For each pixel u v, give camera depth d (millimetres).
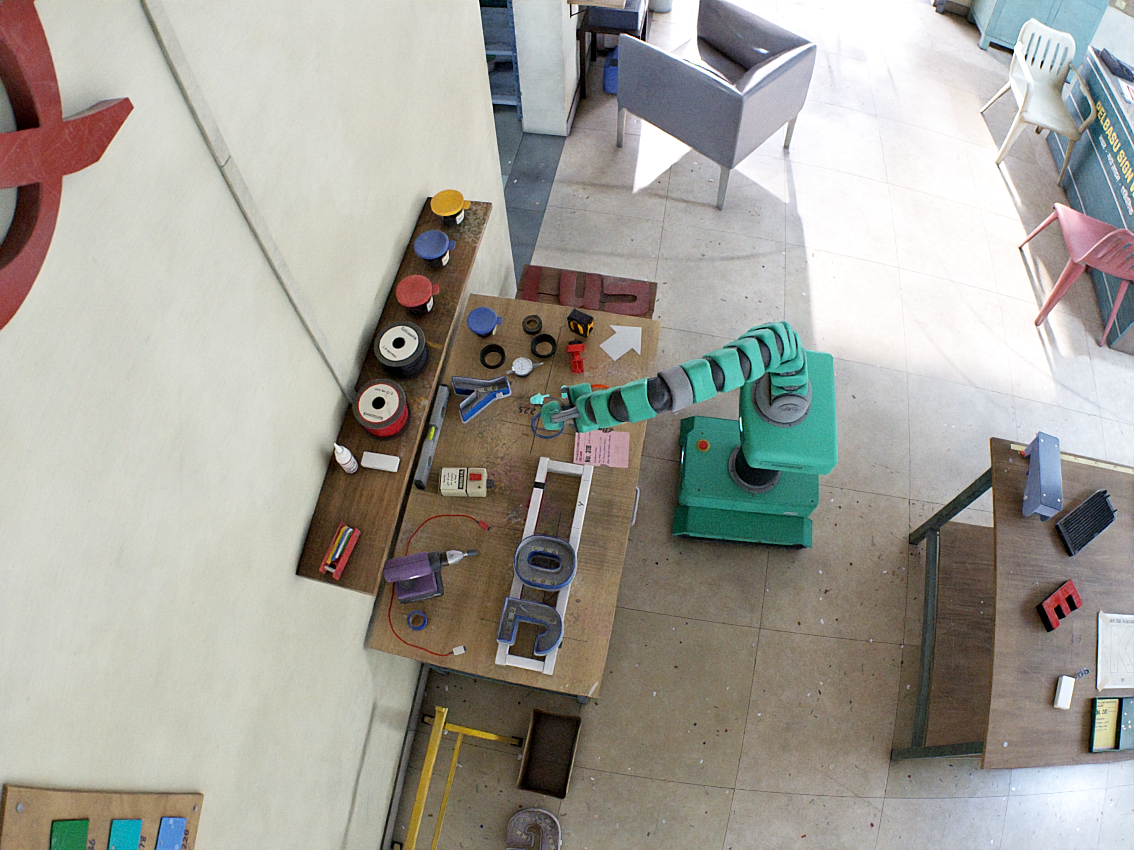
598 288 2656
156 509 847
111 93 604
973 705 2096
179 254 813
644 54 2888
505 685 2443
